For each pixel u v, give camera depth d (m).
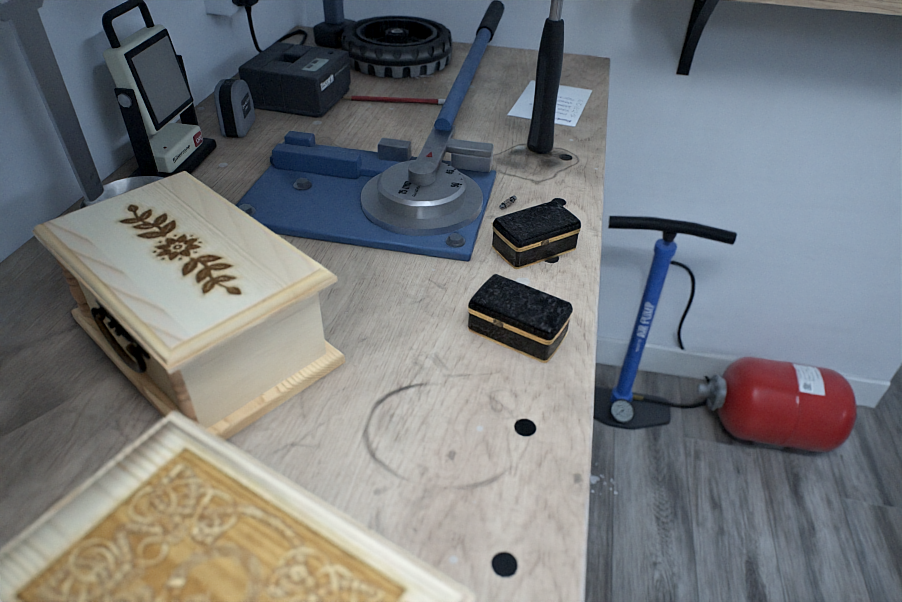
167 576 0.319
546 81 0.829
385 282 0.668
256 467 0.370
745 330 1.608
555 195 0.812
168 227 0.545
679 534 1.381
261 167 0.842
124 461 0.368
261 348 0.507
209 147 0.857
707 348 1.667
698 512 1.423
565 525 0.463
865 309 1.502
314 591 0.316
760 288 1.522
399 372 0.572
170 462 0.370
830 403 1.434
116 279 0.490
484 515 0.467
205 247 0.525
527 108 1.008
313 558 0.329
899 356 1.567
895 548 1.373
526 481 0.490
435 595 0.315
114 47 0.702
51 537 0.332
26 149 0.687
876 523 1.417
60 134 0.641
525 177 0.845
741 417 1.474
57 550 0.326
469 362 0.584
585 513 0.471
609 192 1.441
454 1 1.249
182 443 0.379
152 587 0.315
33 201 0.707
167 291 0.481
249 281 0.493
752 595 1.285
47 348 0.580
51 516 0.341
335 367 0.572
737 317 1.588
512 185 0.828
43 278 0.655
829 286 1.483
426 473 0.493
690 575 1.312
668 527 1.393
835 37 1.160
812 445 1.470
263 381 0.527
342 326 0.615
